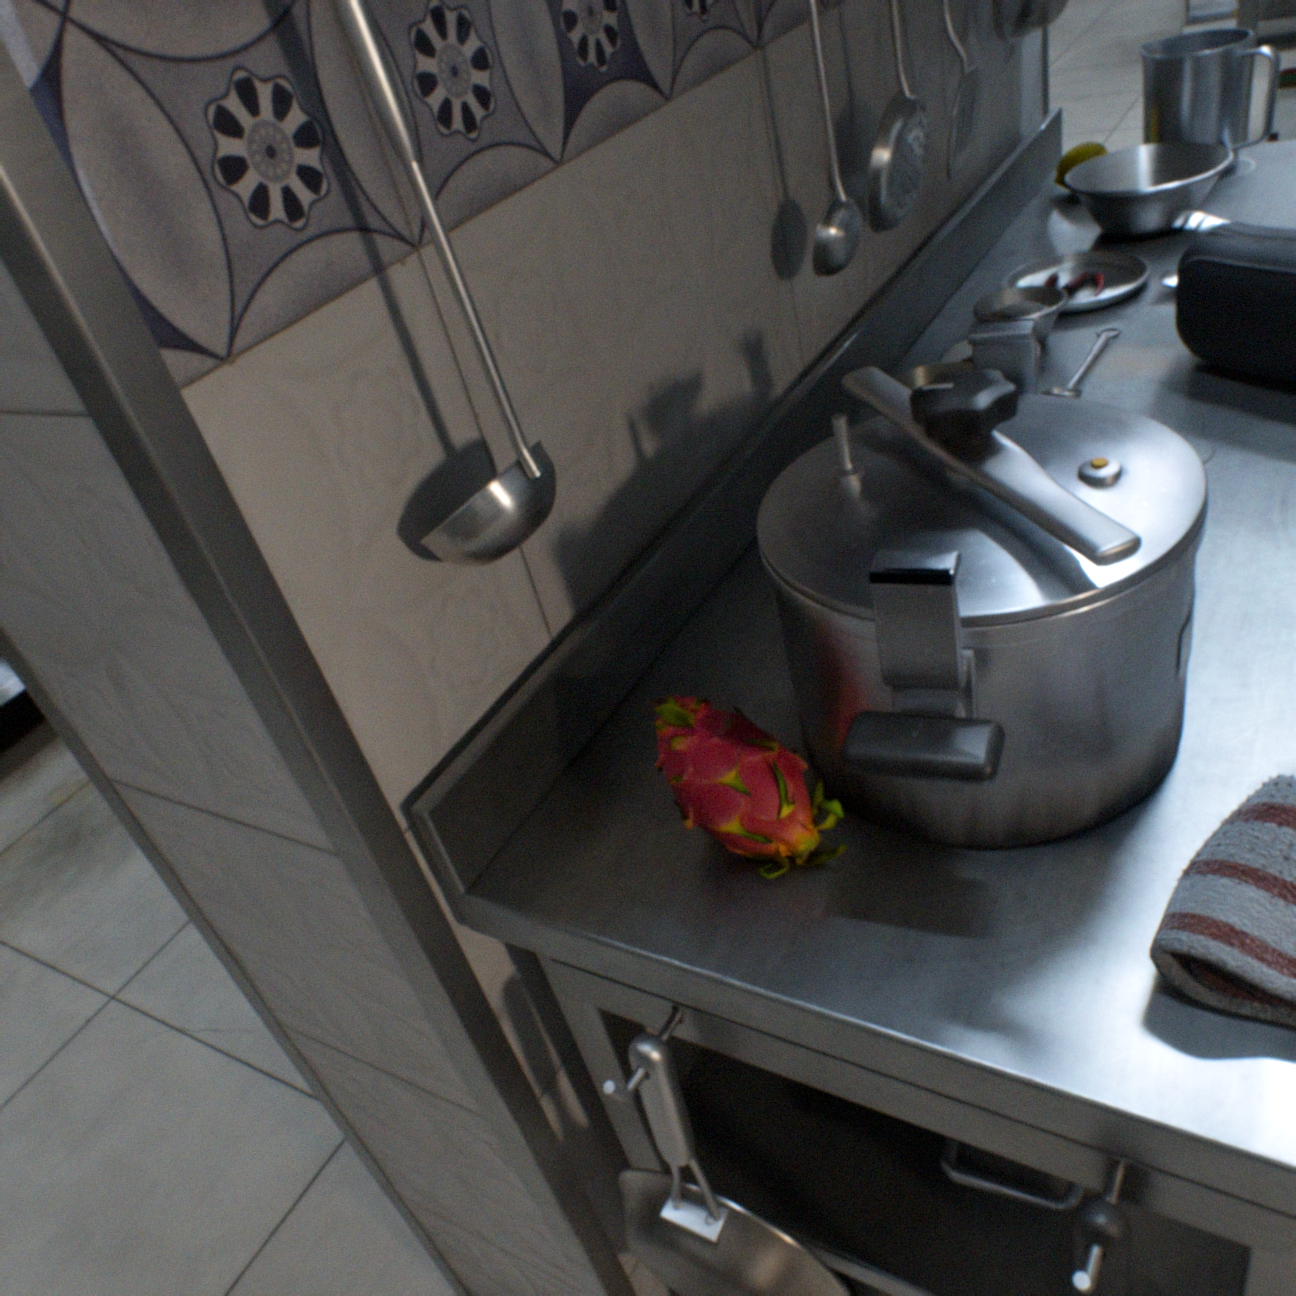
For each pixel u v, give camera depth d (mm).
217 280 533
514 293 713
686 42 836
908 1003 579
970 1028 560
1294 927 532
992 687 575
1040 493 560
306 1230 1489
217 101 519
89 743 793
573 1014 791
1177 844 622
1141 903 596
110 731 758
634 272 822
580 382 785
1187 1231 787
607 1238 996
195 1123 1668
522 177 704
